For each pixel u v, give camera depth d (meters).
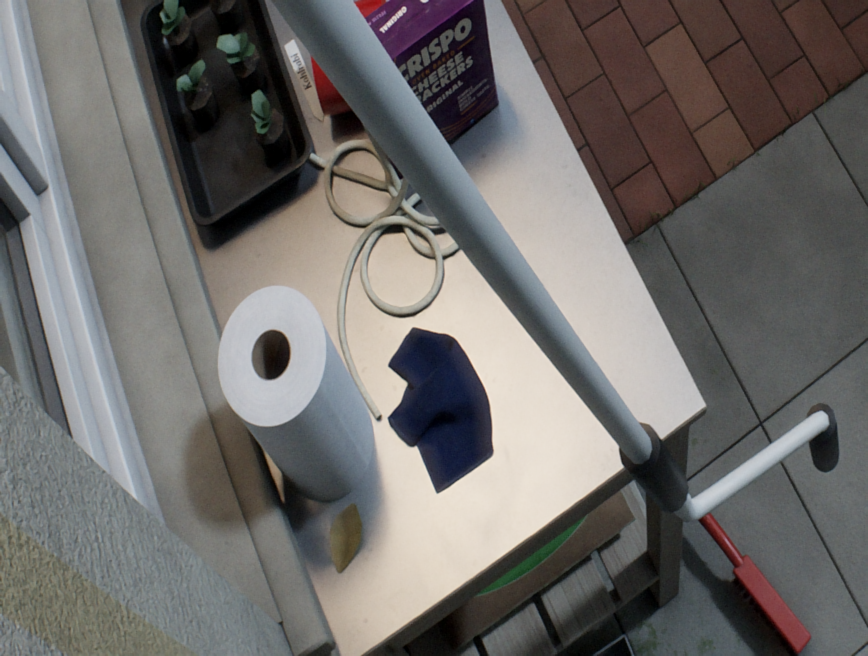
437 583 1.335
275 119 1.506
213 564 1.247
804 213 2.465
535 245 1.494
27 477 0.632
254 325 1.207
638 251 2.435
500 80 1.583
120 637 0.684
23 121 1.333
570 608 1.952
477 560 1.346
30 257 1.271
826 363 2.344
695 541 2.213
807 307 2.388
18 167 1.308
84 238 1.396
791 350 2.355
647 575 1.973
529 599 1.957
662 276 2.414
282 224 1.505
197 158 1.536
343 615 1.319
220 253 1.490
